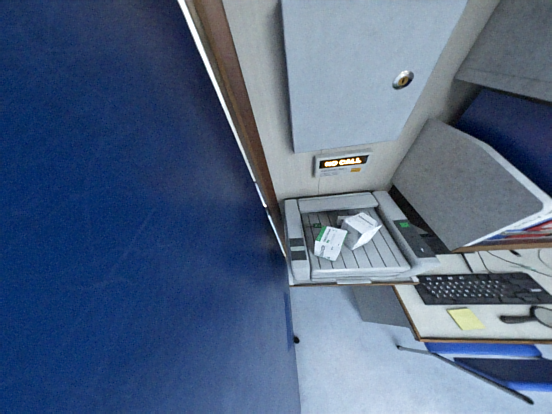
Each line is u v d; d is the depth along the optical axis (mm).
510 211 307
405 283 558
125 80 154
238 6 284
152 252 154
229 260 319
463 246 406
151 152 171
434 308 692
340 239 410
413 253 453
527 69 261
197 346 195
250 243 479
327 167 560
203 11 280
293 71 310
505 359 647
